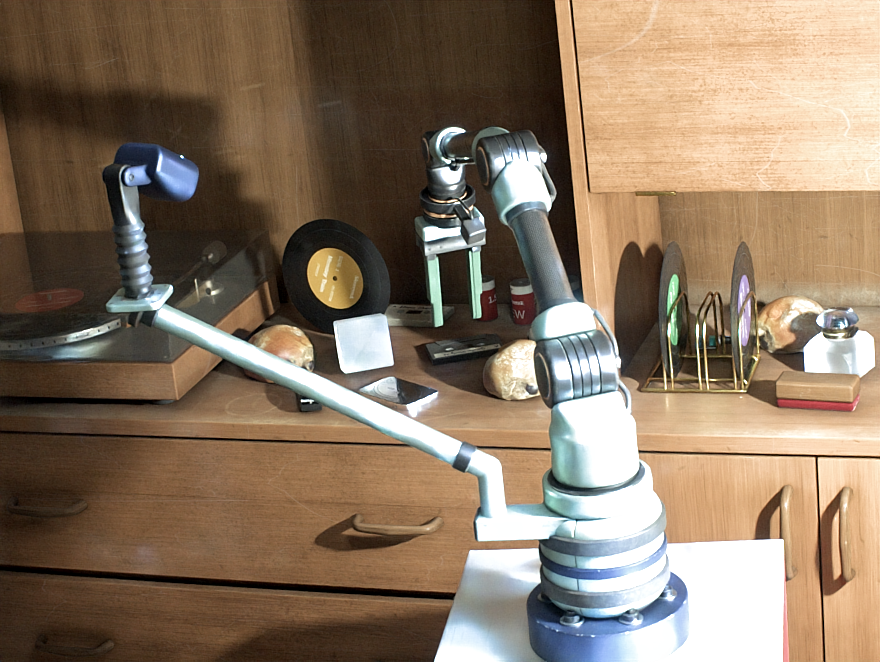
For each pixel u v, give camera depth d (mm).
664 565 2204
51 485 2824
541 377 2176
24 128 3165
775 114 2417
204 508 2754
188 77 3043
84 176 3160
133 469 2769
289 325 3026
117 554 2829
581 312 2186
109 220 3174
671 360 2603
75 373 2770
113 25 3052
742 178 2459
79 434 2785
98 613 2877
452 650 2257
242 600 2788
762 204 2831
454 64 2903
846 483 2446
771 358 2692
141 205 3146
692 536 2537
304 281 2951
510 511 2188
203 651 2841
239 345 2168
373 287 2901
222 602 2800
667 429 2510
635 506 2153
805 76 2389
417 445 2165
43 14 3083
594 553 2144
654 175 2493
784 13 2371
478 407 2645
